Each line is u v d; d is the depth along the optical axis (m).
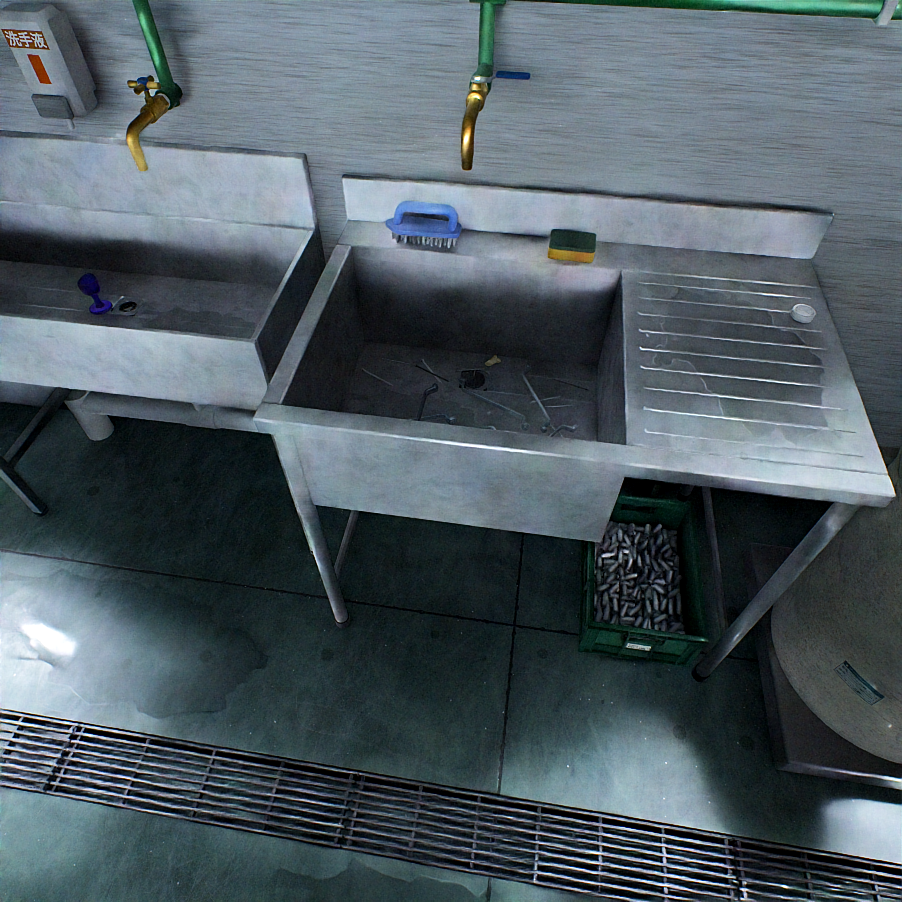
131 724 1.532
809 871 1.344
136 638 1.669
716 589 1.535
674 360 1.115
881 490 0.936
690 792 1.439
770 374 1.093
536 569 1.800
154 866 1.348
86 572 1.792
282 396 1.059
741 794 1.436
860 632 1.245
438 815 1.410
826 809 1.417
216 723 1.533
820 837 1.383
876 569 1.180
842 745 1.410
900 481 1.126
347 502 1.230
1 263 1.638
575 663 1.627
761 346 1.139
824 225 1.248
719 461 0.971
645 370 1.099
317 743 1.505
